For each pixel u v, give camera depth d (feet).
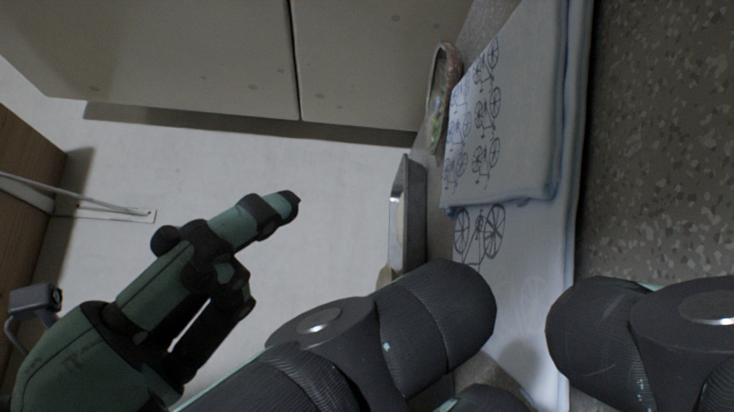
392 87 1.927
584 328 0.272
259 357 0.237
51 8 1.575
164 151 2.398
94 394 0.794
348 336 0.240
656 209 0.489
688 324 0.216
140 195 2.312
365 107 2.093
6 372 2.004
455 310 0.276
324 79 1.897
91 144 2.371
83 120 2.407
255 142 2.466
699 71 0.445
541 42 0.673
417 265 1.609
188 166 2.386
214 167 2.398
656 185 0.492
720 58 0.421
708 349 0.195
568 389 0.610
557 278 0.618
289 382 0.216
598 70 0.624
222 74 1.900
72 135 2.376
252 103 2.110
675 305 0.236
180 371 1.027
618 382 0.248
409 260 1.605
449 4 1.464
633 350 0.240
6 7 1.582
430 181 1.705
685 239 0.445
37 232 2.142
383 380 0.250
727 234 0.398
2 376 1.983
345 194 2.424
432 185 1.663
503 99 0.840
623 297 0.266
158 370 1.001
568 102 0.631
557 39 0.644
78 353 0.781
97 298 2.138
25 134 2.008
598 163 0.605
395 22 1.555
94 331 0.804
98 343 0.793
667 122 0.483
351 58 1.754
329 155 2.485
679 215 0.455
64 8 1.572
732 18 0.412
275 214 0.983
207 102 2.123
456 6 1.471
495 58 0.879
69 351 0.781
